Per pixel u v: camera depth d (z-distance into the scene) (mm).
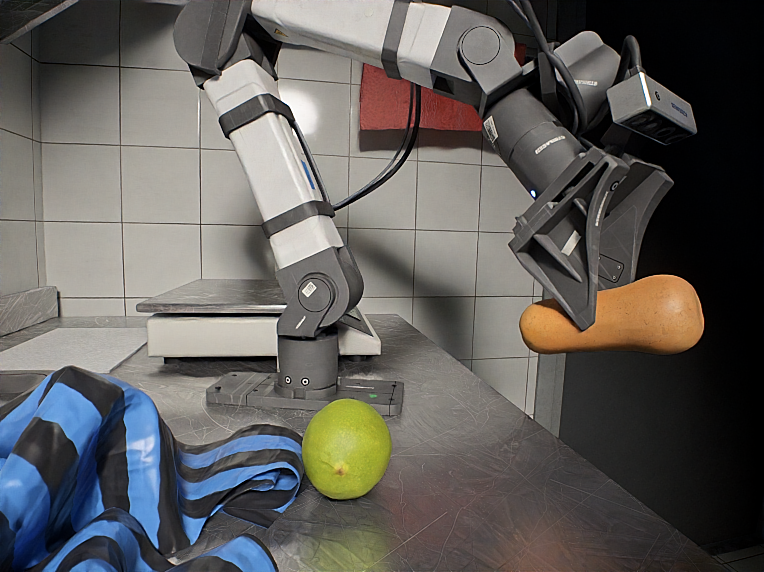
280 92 882
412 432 377
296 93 889
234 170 882
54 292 801
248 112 404
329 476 251
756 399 1378
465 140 974
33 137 777
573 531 249
